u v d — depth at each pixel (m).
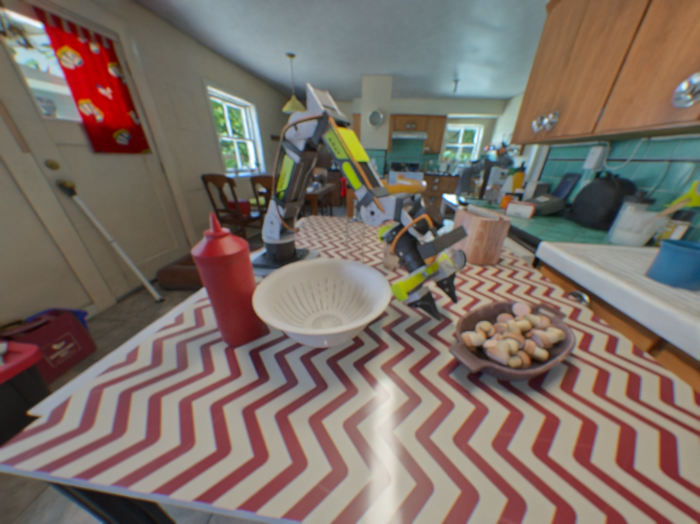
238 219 2.739
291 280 0.474
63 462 0.247
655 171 0.981
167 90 2.205
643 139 0.973
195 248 0.331
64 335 1.273
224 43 2.552
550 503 0.229
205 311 0.487
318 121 0.416
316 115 0.405
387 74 3.323
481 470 0.251
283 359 0.379
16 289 1.364
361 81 3.680
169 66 2.208
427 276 0.450
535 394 0.335
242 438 0.272
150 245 2.160
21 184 1.345
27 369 0.982
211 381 0.339
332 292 0.515
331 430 0.283
